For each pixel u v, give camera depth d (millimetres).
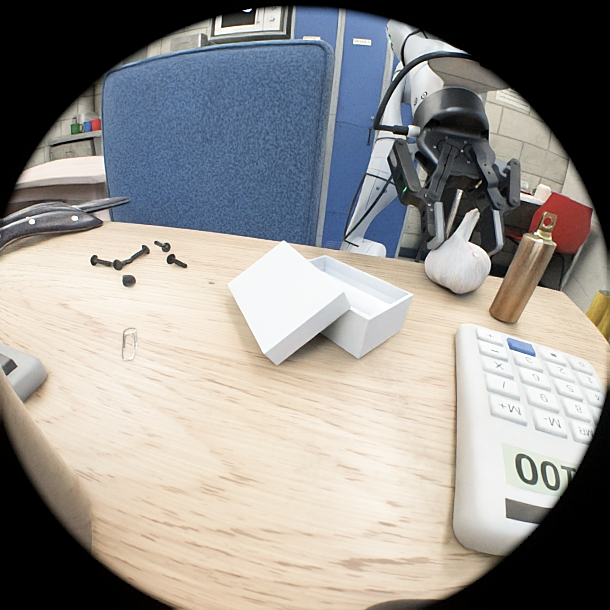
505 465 92
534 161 1773
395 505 97
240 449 112
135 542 79
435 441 121
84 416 116
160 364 149
